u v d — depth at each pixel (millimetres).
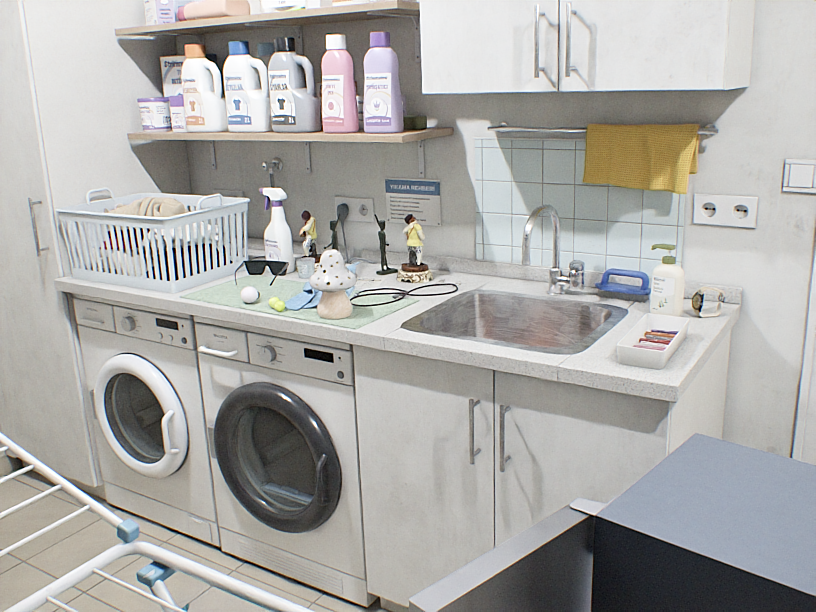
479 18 2000
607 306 2152
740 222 2083
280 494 2443
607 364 1738
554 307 2226
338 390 2177
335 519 2314
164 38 2963
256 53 2818
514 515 1941
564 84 1927
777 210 2033
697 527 1205
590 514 1259
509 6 1950
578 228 2331
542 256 2416
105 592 2475
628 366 1722
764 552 1135
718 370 2083
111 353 2717
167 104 2810
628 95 2163
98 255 2588
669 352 1728
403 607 2317
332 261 2084
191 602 2417
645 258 2246
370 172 2686
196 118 2665
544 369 1762
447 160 2516
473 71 2046
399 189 2635
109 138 2816
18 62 2540
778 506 1252
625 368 1711
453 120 2468
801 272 2040
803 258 2029
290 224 2936
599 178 2202
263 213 2995
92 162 2769
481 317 2336
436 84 2113
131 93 2871
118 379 2750
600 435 1759
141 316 2566
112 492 2943
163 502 2777
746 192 2063
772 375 2145
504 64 1996
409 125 2421
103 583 2520
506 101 2358
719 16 1703
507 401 1868
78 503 3015
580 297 2252
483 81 2038
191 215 2462
